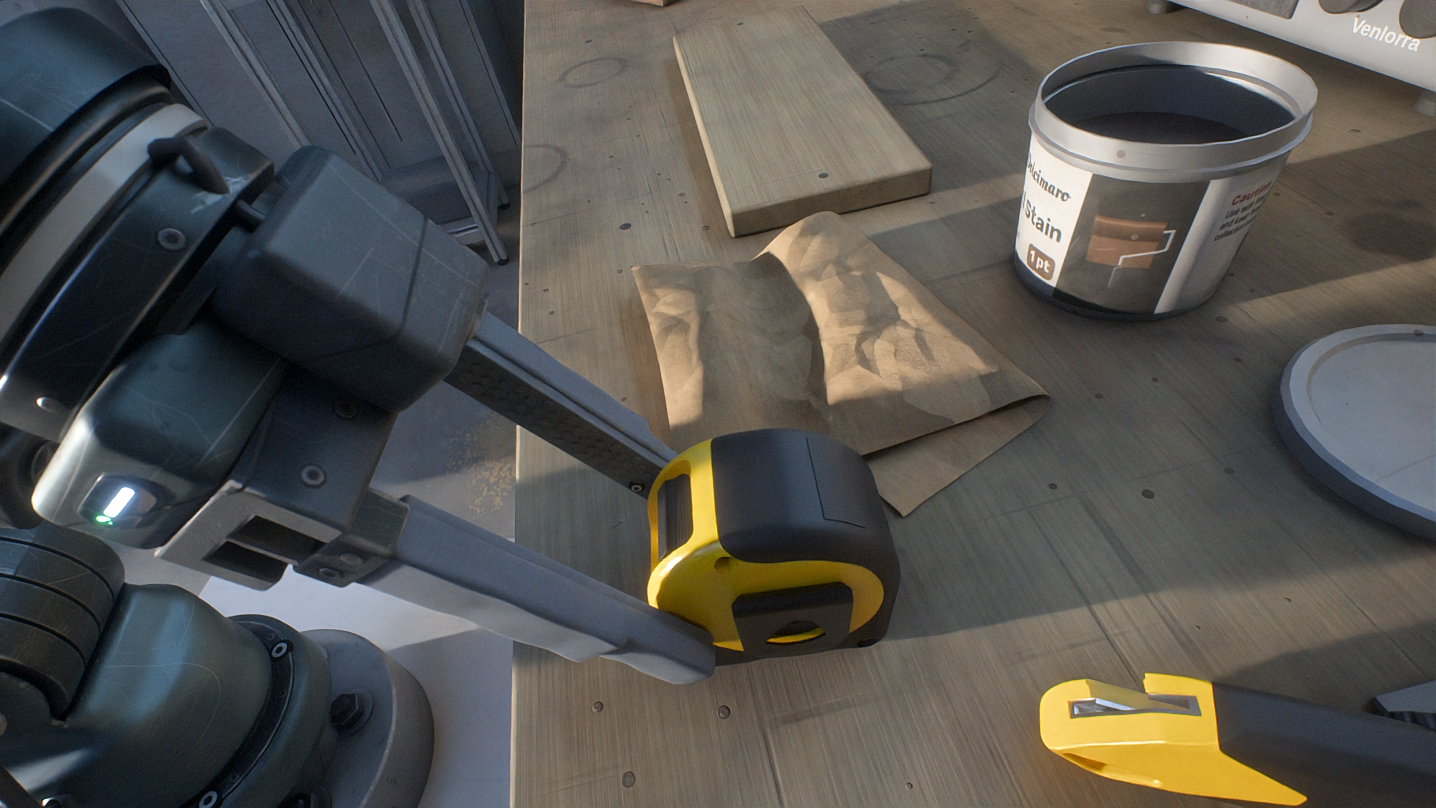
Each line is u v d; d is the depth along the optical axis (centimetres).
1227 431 24.8
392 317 11.3
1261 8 41.0
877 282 30.8
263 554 12.9
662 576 17.7
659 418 30.2
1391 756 13.8
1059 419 26.4
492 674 41.6
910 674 20.8
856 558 17.2
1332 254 30.0
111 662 26.3
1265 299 28.9
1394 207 31.4
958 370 26.8
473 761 38.2
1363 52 36.8
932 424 26.0
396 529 13.0
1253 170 24.0
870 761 19.4
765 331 32.6
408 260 12.1
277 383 11.5
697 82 51.1
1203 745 14.9
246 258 10.1
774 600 17.6
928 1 59.7
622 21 70.9
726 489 17.7
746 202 37.9
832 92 45.8
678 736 20.8
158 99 11.4
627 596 17.2
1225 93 28.5
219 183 10.8
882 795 18.8
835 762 19.5
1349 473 21.9
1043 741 18.0
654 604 18.5
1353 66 40.4
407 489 155.3
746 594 17.9
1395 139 34.9
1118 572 21.9
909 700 20.3
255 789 29.5
